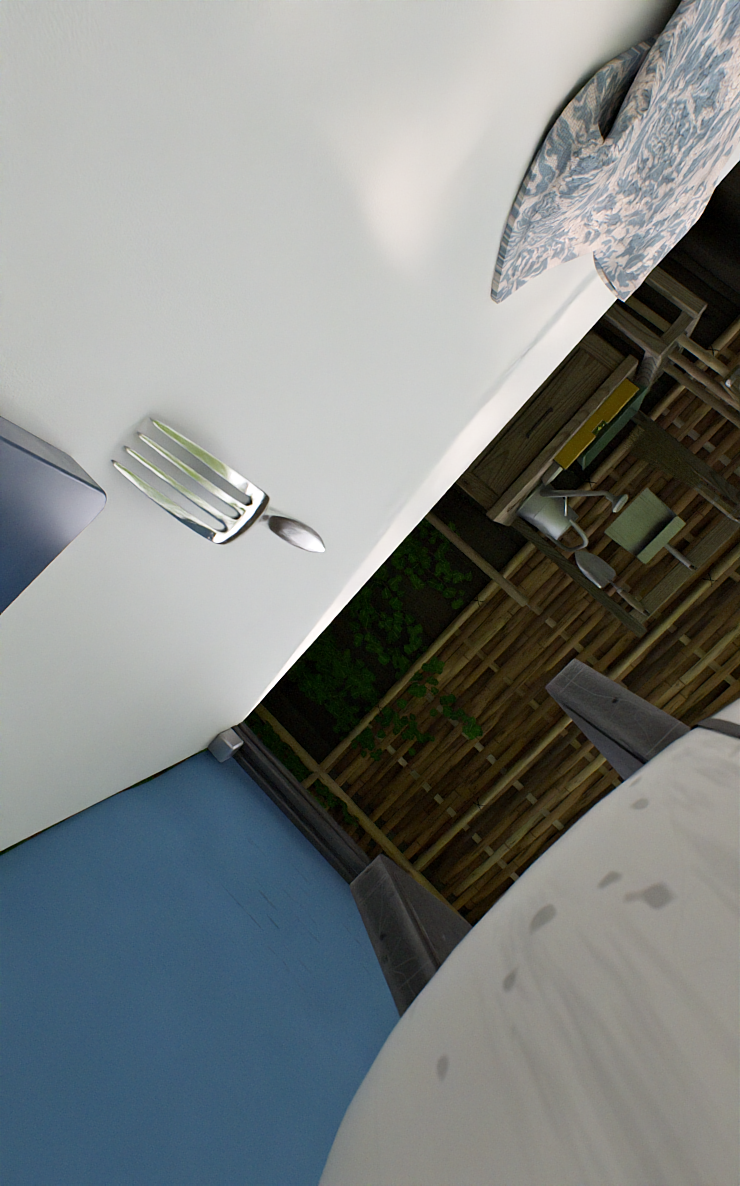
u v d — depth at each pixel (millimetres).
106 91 108
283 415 229
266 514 255
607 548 2400
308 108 140
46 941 326
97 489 153
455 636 2585
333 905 499
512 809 2544
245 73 124
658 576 2351
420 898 61
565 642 2442
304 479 284
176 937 373
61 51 102
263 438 231
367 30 139
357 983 453
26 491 135
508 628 2506
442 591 2574
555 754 2470
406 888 60
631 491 2360
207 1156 308
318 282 189
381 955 53
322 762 2729
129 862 392
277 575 352
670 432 2322
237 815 503
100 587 221
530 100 203
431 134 178
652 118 257
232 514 256
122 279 136
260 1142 325
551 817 2480
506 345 364
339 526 372
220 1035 346
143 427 176
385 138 165
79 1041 305
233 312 170
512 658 2502
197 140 126
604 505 2383
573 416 1880
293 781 549
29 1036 296
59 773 320
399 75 154
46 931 329
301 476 280
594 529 2397
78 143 110
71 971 323
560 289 364
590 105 219
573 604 2441
